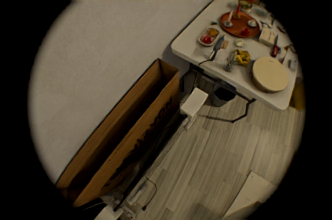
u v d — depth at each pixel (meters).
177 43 0.740
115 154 0.646
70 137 0.530
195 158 1.177
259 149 1.125
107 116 0.650
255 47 0.671
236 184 1.049
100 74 0.493
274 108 0.560
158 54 0.759
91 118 0.587
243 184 1.033
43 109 0.359
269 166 1.055
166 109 0.978
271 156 1.084
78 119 0.520
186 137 1.254
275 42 0.670
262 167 1.064
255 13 0.776
